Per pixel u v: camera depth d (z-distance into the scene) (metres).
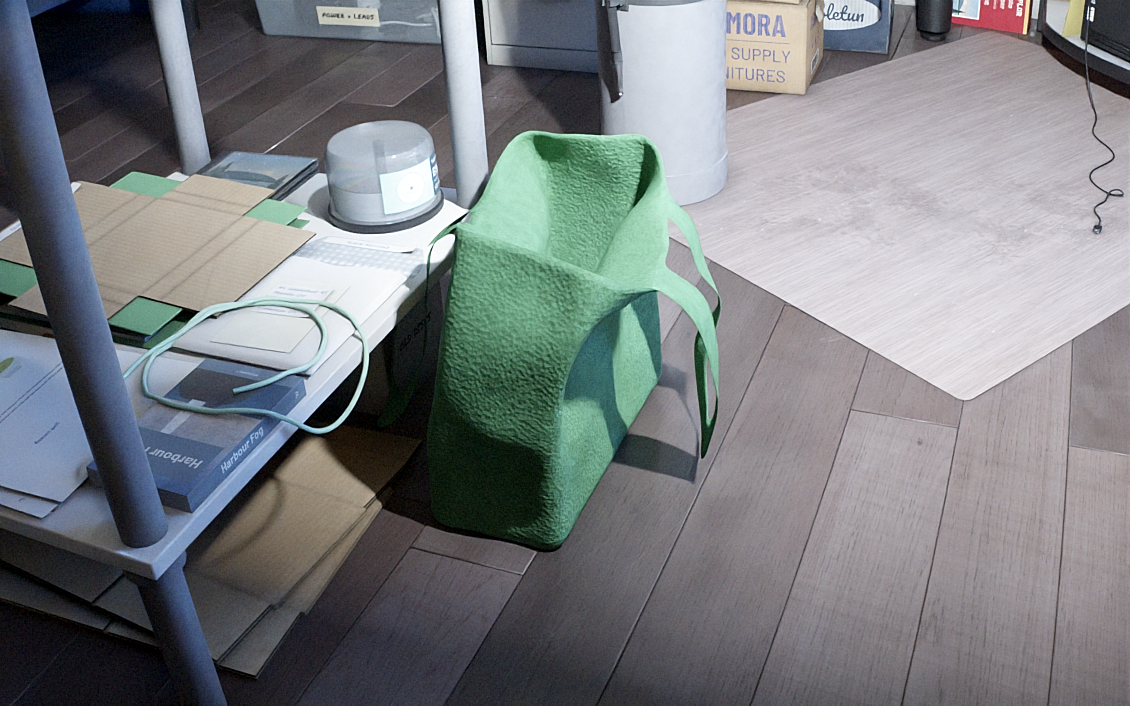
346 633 1.112
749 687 1.024
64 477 0.967
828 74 2.338
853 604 1.101
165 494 0.932
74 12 3.175
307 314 1.159
